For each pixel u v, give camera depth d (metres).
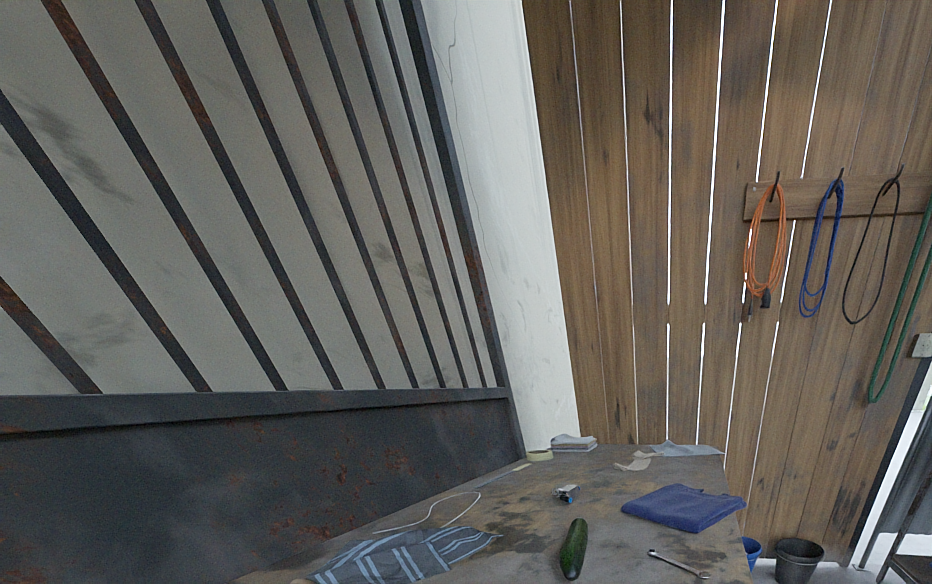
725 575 0.475
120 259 0.487
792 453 1.698
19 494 0.393
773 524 1.939
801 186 1.158
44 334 0.399
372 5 0.813
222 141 0.580
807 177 1.159
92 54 0.419
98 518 0.446
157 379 0.527
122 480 0.463
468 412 1.147
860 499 1.795
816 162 1.138
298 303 0.646
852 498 1.797
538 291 1.700
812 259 1.277
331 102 0.740
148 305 0.472
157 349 0.525
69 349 0.452
